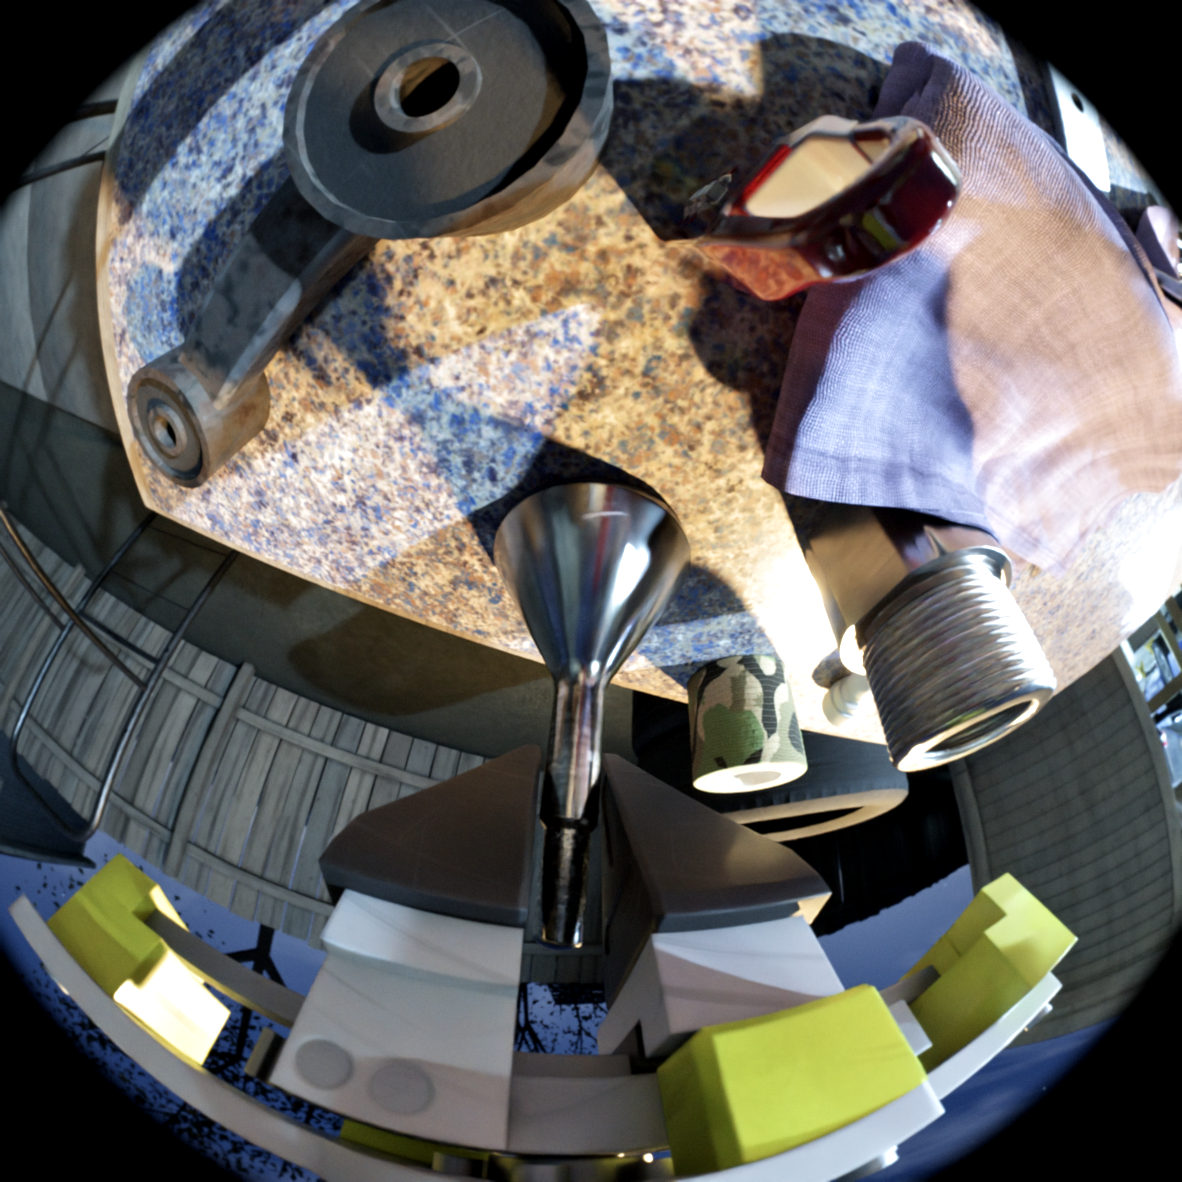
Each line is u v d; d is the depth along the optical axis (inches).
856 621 3.39
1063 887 25.75
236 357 2.29
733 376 3.21
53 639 53.33
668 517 4.27
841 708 6.54
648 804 2.63
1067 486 2.84
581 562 3.90
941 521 2.82
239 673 90.04
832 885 132.85
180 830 55.50
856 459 2.81
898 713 2.75
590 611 3.80
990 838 52.23
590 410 3.61
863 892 131.92
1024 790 49.49
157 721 70.01
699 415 3.55
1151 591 3.82
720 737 5.76
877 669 3.20
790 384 2.66
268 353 2.57
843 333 2.20
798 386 2.60
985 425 2.46
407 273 2.63
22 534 51.90
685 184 2.02
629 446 3.87
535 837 107.90
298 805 82.30
